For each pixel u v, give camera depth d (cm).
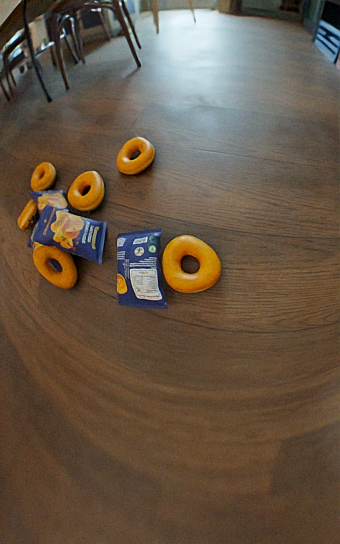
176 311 21.7
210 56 89.6
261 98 62.2
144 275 21.7
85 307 18.5
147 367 11.2
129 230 31.1
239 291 24.5
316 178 40.0
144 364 11.8
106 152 44.3
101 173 39.7
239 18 191.7
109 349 12.4
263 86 68.3
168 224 32.6
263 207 35.4
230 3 219.2
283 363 12.8
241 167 42.1
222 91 64.6
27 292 12.0
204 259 25.2
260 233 31.7
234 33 129.2
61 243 20.3
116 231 30.6
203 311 22.1
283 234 31.4
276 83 70.7
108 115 55.2
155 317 20.5
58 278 18.4
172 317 20.9
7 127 53.7
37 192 26.9
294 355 13.9
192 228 32.3
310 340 16.0
